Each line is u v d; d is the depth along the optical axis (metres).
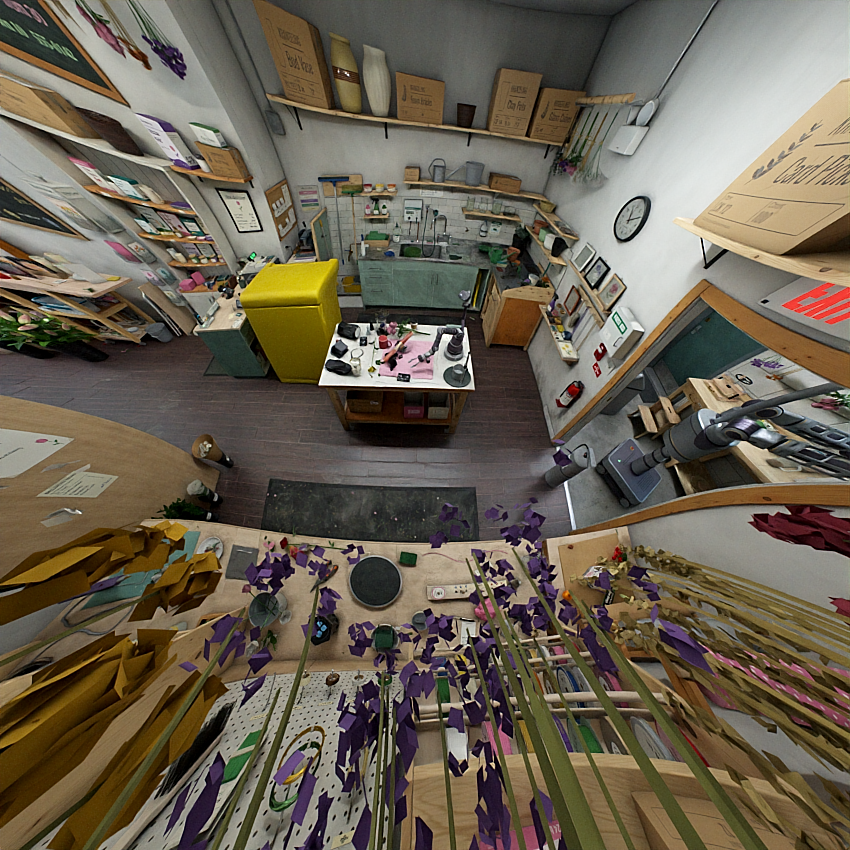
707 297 1.125
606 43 1.949
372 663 1.070
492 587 1.355
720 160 1.142
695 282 1.189
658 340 1.471
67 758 0.100
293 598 1.225
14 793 0.095
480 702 0.115
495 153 2.486
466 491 2.574
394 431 2.862
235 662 1.054
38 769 0.097
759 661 0.181
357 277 3.828
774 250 0.784
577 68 2.054
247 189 2.210
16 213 2.522
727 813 0.051
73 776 0.683
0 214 2.550
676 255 1.282
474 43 1.936
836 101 0.768
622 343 1.690
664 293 1.379
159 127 1.845
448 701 0.649
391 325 2.260
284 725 0.056
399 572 1.353
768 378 2.083
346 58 1.849
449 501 2.508
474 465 2.733
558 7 1.818
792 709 0.150
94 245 2.671
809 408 2.099
